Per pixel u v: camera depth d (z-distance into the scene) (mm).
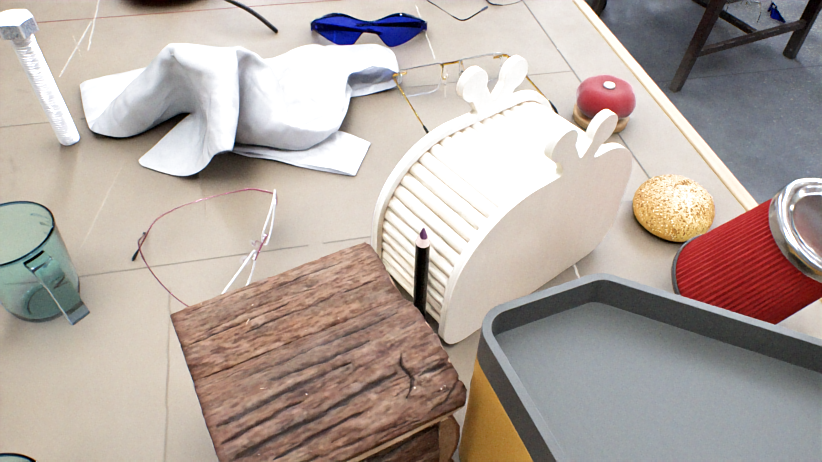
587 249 535
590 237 522
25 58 552
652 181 568
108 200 573
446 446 352
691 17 2767
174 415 430
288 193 587
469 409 363
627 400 307
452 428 338
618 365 321
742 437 295
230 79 547
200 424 426
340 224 561
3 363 454
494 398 316
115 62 733
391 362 320
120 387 443
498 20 830
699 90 2364
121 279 510
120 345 467
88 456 408
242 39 777
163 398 438
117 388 443
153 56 745
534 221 433
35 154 615
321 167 612
